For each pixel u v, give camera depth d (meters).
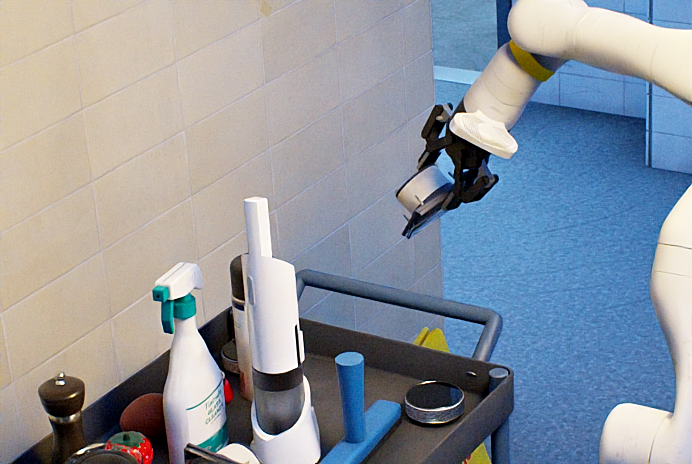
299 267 3.029
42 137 2.402
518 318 4.195
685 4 4.732
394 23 3.161
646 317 4.154
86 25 2.439
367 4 3.071
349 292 2.487
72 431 2.122
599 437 3.674
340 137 3.071
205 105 2.713
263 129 2.862
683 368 1.871
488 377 2.323
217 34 2.707
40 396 2.102
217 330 2.498
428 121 2.368
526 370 3.960
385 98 3.181
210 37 2.693
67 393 2.095
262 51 2.822
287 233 2.977
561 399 3.830
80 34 2.434
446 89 5.698
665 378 3.882
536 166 5.053
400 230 3.313
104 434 2.311
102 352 2.600
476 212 4.783
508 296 4.306
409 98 3.256
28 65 2.352
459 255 4.540
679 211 1.900
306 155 2.986
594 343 4.054
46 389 2.104
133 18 2.526
